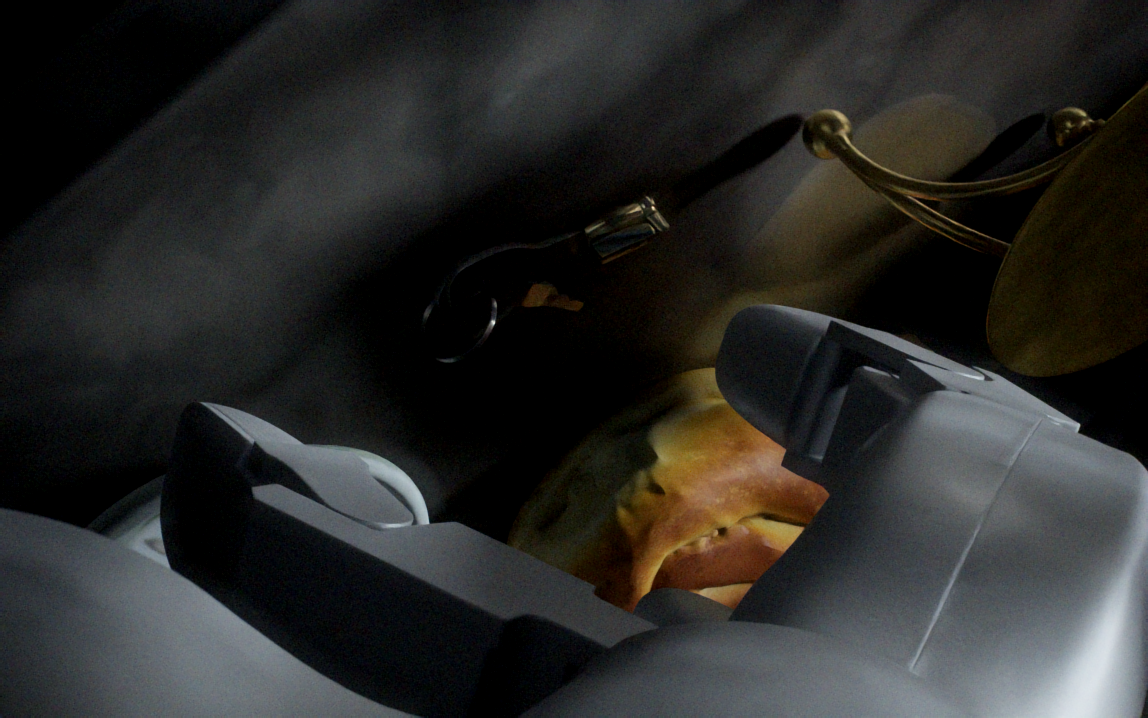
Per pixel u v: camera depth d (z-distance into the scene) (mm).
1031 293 343
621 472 395
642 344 400
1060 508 157
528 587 167
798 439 256
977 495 157
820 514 159
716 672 111
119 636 91
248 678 98
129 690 86
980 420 180
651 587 400
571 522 404
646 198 349
